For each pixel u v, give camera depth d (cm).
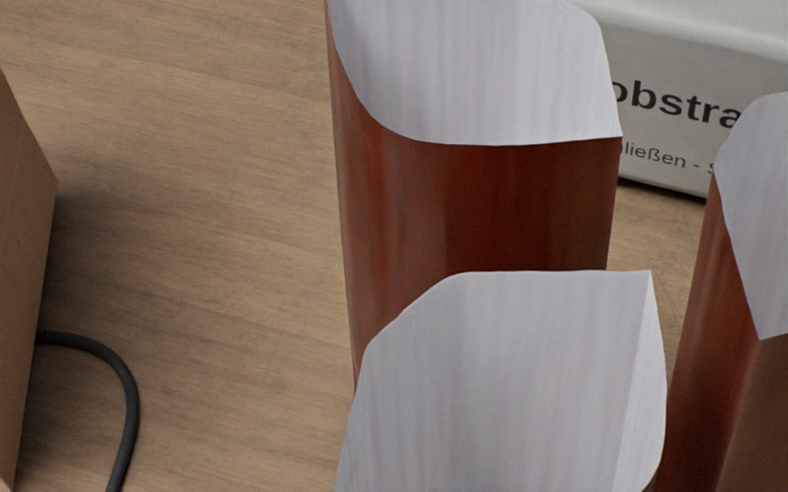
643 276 31.0
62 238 60.5
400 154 34.4
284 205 61.3
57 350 56.6
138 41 68.5
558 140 40.6
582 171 34.3
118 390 55.3
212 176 62.6
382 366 31.0
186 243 60.1
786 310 41.5
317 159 63.0
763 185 37.0
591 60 37.4
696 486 36.1
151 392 55.2
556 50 38.3
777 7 53.8
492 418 35.3
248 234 60.3
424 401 33.6
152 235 60.4
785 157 36.3
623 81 56.4
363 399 30.4
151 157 63.4
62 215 61.3
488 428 35.6
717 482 33.8
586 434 35.8
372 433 32.2
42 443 53.8
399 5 38.7
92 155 63.6
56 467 53.1
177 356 56.3
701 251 34.6
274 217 60.9
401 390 32.4
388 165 35.0
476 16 38.7
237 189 62.0
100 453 53.4
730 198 36.7
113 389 55.3
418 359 32.2
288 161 63.0
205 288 58.5
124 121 65.0
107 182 62.5
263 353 56.3
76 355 56.5
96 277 59.0
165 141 64.1
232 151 63.5
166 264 59.4
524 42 38.9
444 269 37.0
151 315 57.7
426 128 42.2
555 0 37.1
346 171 39.4
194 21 69.3
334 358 56.1
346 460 29.0
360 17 39.2
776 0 54.1
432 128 42.2
